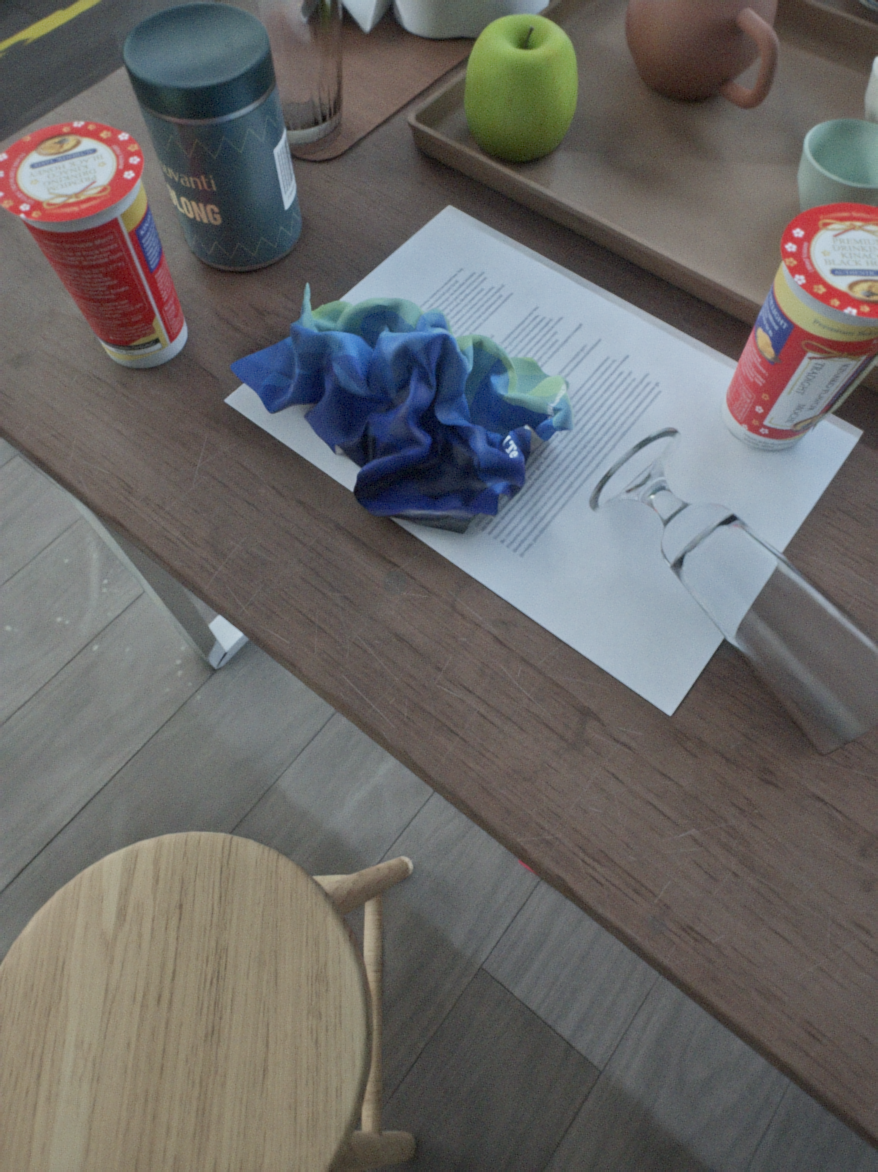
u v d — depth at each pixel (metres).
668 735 0.354
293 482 0.414
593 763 0.348
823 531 0.401
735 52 0.507
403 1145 0.832
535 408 0.408
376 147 0.535
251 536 0.399
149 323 0.420
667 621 0.378
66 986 0.567
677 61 0.513
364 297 0.472
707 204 0.504
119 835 1.041
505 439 0.415
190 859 0.604
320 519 0.404
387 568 0.391
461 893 1.010
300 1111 0.533
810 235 0.340
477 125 0.504
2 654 1.154
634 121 0.541
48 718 1.111
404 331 0.415
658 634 0.375
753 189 0.511
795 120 0.542
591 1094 0.913
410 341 0.386
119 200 0.350
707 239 0.490
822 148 0.487
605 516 0.404
